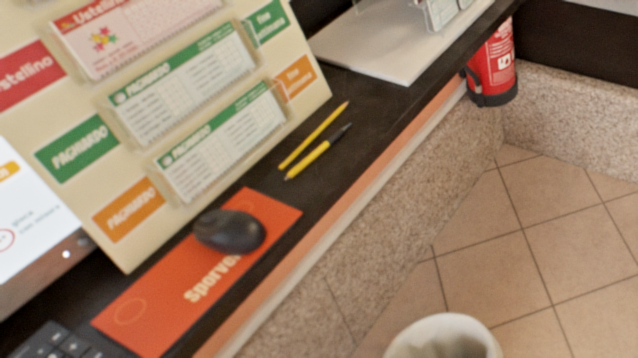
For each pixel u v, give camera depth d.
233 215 0.812
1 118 0.651
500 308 1.778
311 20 1.243
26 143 0.674
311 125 1.011
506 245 1.955
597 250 1.931
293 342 1.425
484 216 2.051
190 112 0.834
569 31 1.902
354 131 0.997
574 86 1.961
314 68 1.030
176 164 0.823
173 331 0.720
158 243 0.820
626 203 2.081
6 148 0.688
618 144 2.063
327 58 1.145
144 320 0.733
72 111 0.711
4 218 0.697
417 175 1.774
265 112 0.942
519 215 2.051
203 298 0.755
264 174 0.924
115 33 0.736
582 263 1.894
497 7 1.300
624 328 1.719
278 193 0.893
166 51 0.802
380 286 1.730
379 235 1.661
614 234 1.979
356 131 0.997
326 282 1.491
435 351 1.425
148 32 0.770
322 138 0.985
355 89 1.086
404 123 1.034
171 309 0.744
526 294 1.812
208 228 0.805
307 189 0.898
